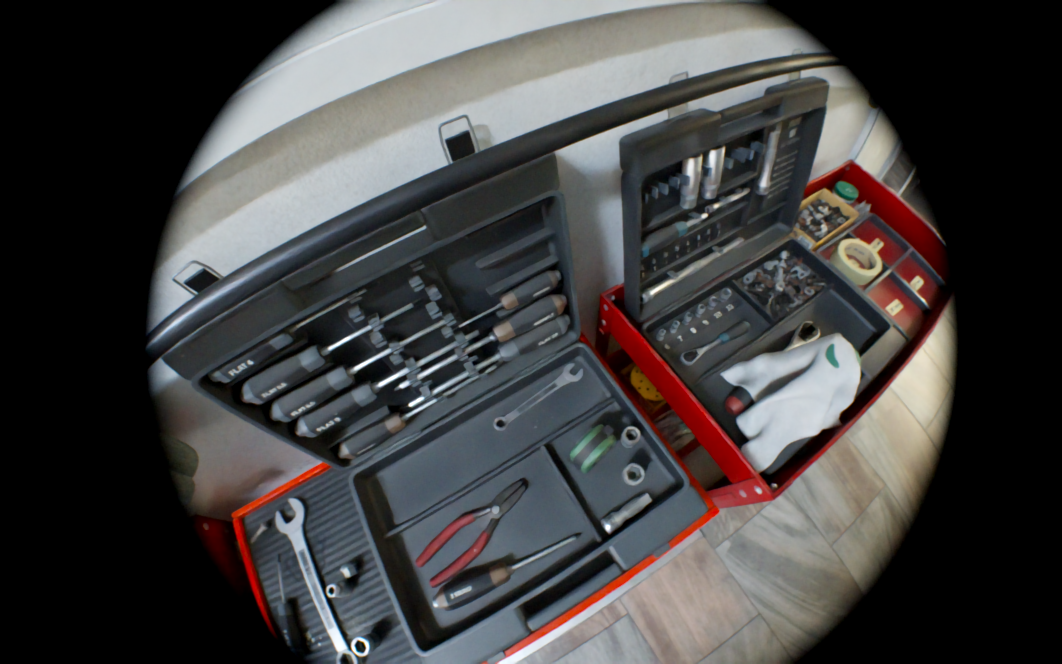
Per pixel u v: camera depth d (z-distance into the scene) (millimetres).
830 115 614
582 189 440
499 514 480
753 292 658
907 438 1182
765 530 1097
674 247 575
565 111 341
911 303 644
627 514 464
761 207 631
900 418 1224
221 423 395
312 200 276
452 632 418
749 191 575
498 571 436
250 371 330
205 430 386
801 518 1102
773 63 329
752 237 686
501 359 517
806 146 563
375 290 358
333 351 388
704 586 1036
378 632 426
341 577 462
